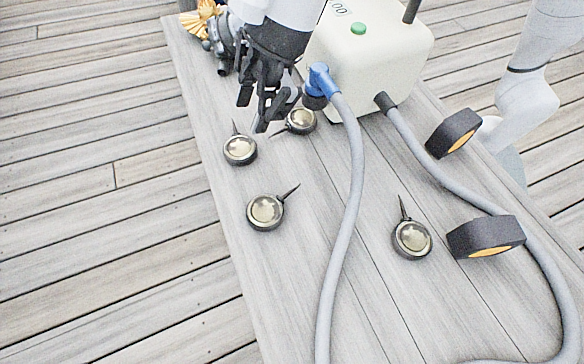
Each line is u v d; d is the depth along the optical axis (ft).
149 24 5.386
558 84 5.016
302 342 1.053
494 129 2.006
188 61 1.841
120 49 4.972
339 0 1.389
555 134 4.386
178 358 2.678
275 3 0.848
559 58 5.430
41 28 5.168
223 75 1.778
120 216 3.381
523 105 1.787
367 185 1.417
